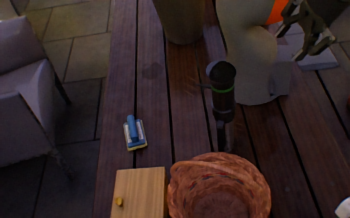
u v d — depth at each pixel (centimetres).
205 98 129.5
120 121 127.3
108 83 142.5
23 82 194.2
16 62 204.0
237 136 115.7
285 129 115.1
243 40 109.8
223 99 93.4
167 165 111.6
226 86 89.6
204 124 121.1
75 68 275.8
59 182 204.1
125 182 101.0
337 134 148.0
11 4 284.6
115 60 152.3
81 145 221.1
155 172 102.0
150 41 158.5
